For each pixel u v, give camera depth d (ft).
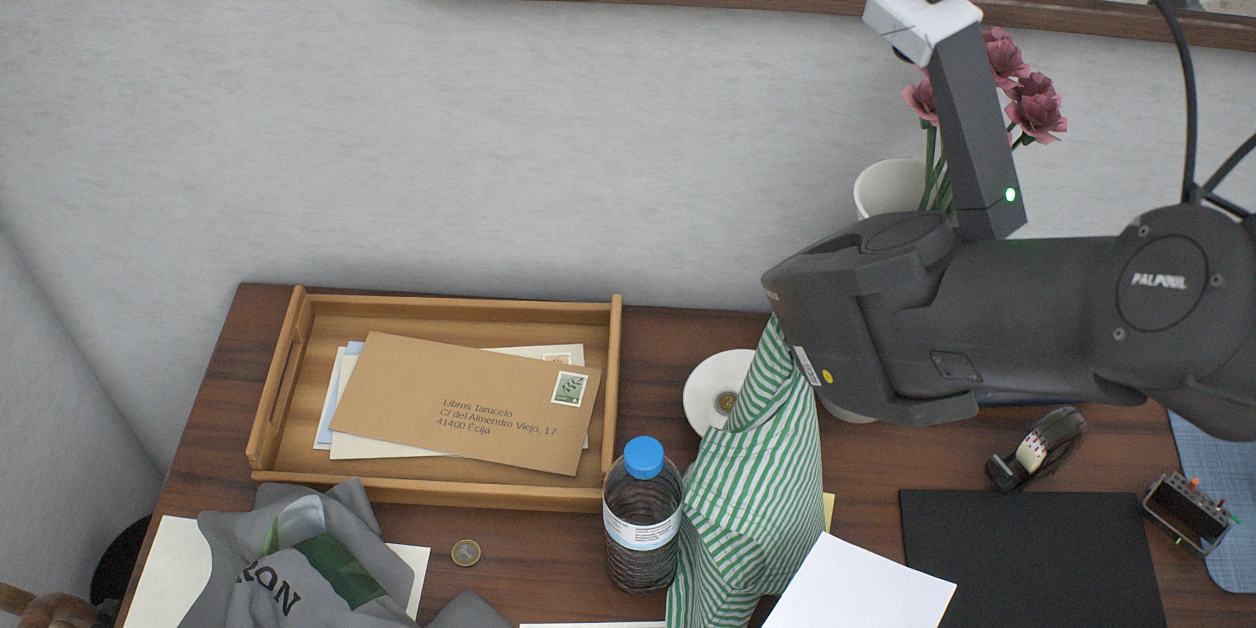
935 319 1.403
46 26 2.573
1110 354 1.096
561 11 2.430
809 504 2.219
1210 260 1.017
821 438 2.904
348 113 2.739
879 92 2.522
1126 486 2.766
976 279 1.346
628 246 3.047
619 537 2.369
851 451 2.873
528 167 2.837
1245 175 2.581
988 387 1.403
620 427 2.944
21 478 3.403
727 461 2.080
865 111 2.573
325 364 3.080
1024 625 2.509
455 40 2.523
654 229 2.981
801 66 2.487
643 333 3.156
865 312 1.526
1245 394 1.033
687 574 2.610
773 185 2.803
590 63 2.543
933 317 1.406
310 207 3.040
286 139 2.832
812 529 2.317
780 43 2.441
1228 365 1.001
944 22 1.337
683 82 2.562
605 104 2.641
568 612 2.592
